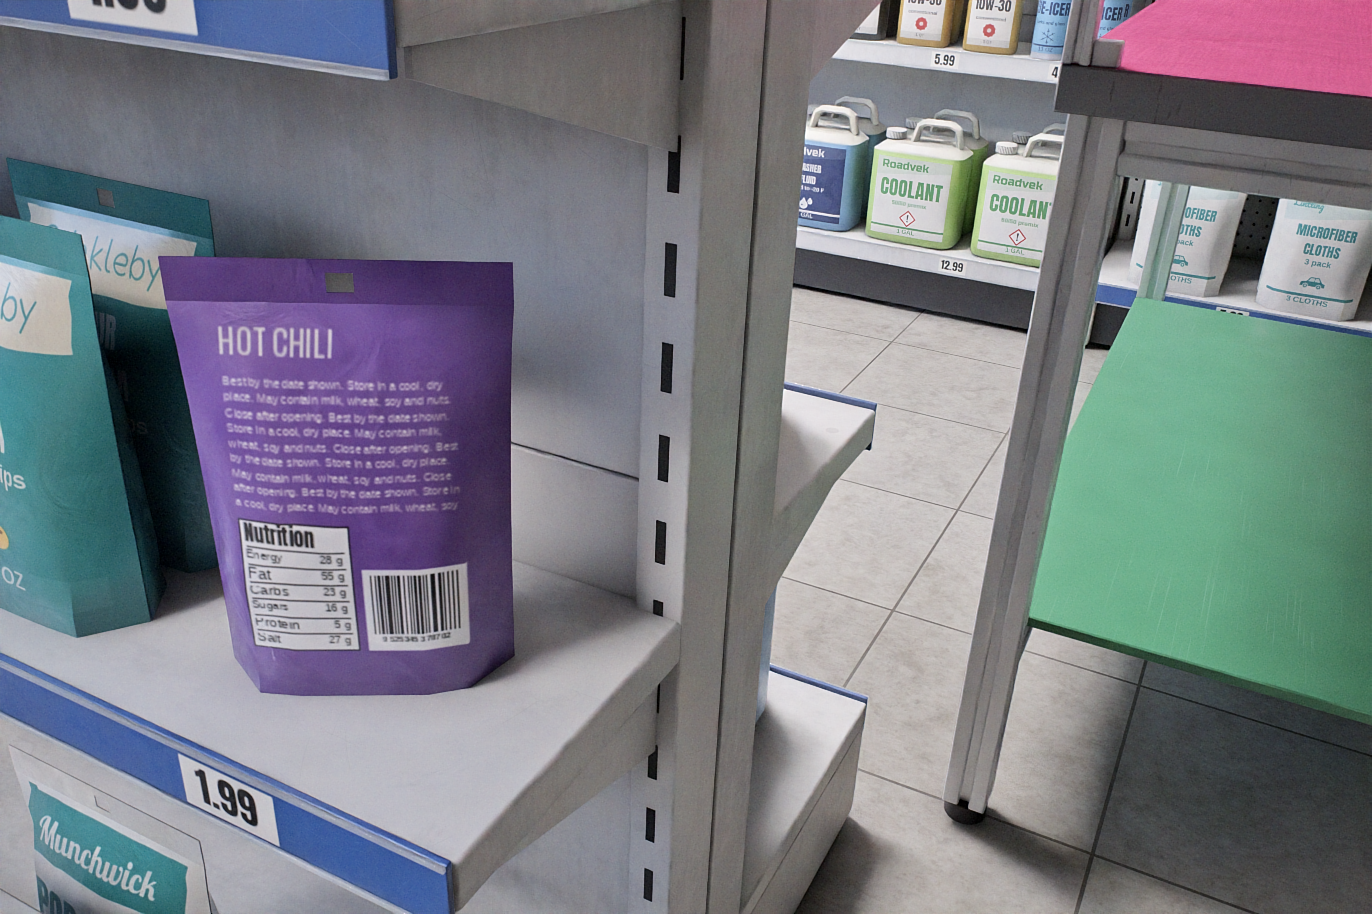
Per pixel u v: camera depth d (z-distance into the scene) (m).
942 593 1.563
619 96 0.475
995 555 1.053
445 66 0.375
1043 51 2.305
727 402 0.622
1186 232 2.229
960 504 1.782
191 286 0.510
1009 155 2.360
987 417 2.067
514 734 0.555
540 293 0.611
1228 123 0.827
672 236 0.550
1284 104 0.807
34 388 0.558
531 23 0.390
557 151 0.572
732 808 0.810
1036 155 2.371
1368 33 1.109
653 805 0.709
